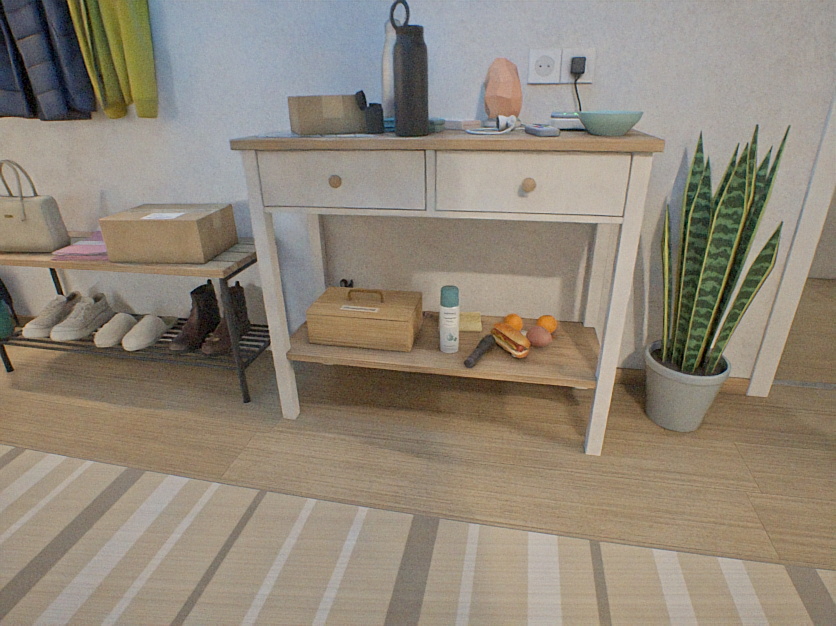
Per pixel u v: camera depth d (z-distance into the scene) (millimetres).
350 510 1108
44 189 1740
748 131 1216
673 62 1190
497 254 1491
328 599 908
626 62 1212
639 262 1411
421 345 1373
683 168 1285
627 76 1224
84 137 1618
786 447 1269
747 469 1200
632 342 1516
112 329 1616
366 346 1358
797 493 1121
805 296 2199
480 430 1371
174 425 1412
